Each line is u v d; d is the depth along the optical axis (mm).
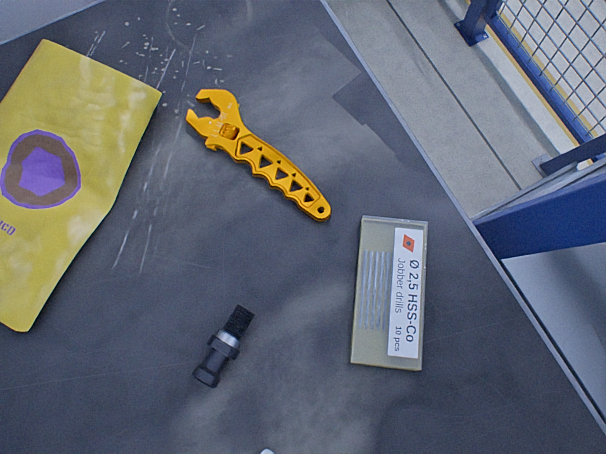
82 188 425
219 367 369
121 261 410
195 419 375
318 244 413
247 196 426
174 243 415
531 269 588
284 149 438
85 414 377
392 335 379
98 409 378
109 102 417
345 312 397
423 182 428
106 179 419
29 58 467
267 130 444
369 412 375
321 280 405
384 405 377
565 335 566
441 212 420
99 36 474
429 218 419
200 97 443
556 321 571
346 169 432
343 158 435
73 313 399
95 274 408
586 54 1647
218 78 459
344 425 373
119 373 385
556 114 1470
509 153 1547
